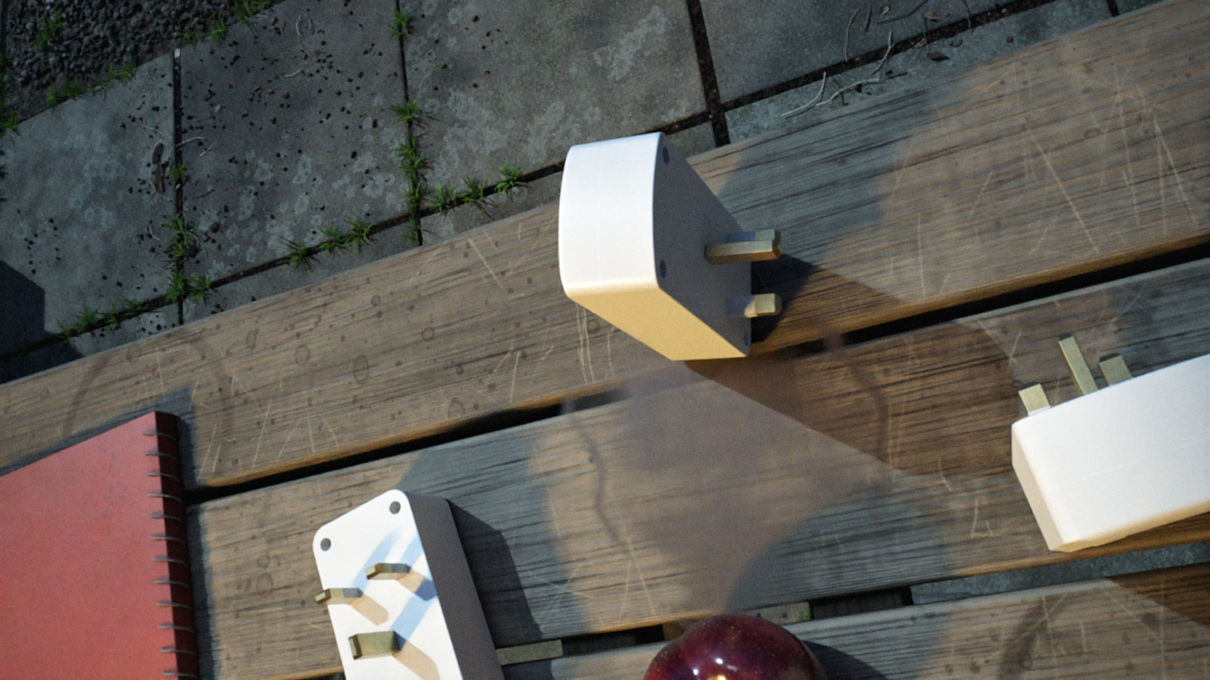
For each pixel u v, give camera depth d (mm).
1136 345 289
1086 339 295
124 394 457
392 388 395
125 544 419
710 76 1208
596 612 339
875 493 310
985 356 306
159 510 415
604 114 1253
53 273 1626
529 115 1301
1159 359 286
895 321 330
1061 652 279
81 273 1597
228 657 398
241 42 1565
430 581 334
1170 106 300
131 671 402
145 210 1568
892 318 326
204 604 409
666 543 334
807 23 1165
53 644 423
